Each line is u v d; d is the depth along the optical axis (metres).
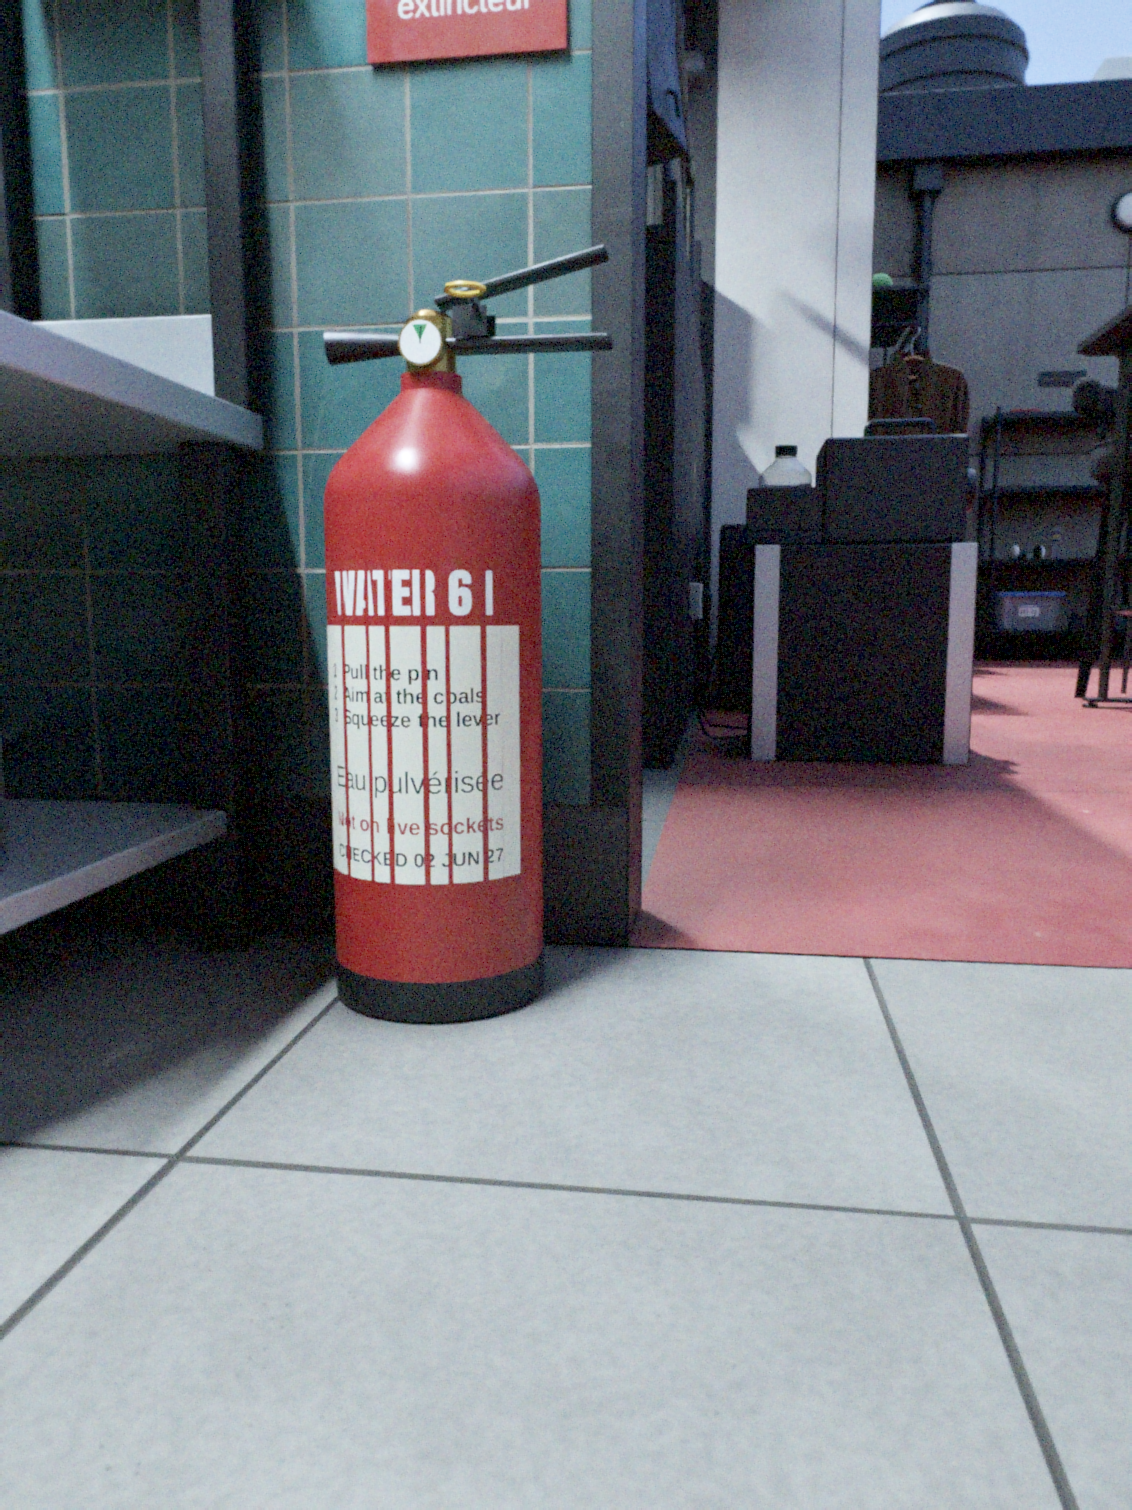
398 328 0.913
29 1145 0.602
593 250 0.754
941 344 5.981
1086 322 5.862
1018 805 1.614
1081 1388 0.414
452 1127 0.621
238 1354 0.433
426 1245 0.507
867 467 2.050
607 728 0.927
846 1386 0.414
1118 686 3.981
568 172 0.878
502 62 0.875
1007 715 2.936
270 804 0.979
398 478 0.728
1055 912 1.051
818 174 3.634
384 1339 0.442
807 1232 0.516
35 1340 0.442
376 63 0.886
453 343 0.774
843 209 3.632
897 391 4.901
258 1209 0.538
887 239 5.955
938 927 1.003
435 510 0.729
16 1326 0.451
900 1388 0.413
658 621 1.954
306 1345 0.439
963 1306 0.461
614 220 0.875
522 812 0.789
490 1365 0.427
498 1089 0.670
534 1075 0.690
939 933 0.984
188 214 0.928
